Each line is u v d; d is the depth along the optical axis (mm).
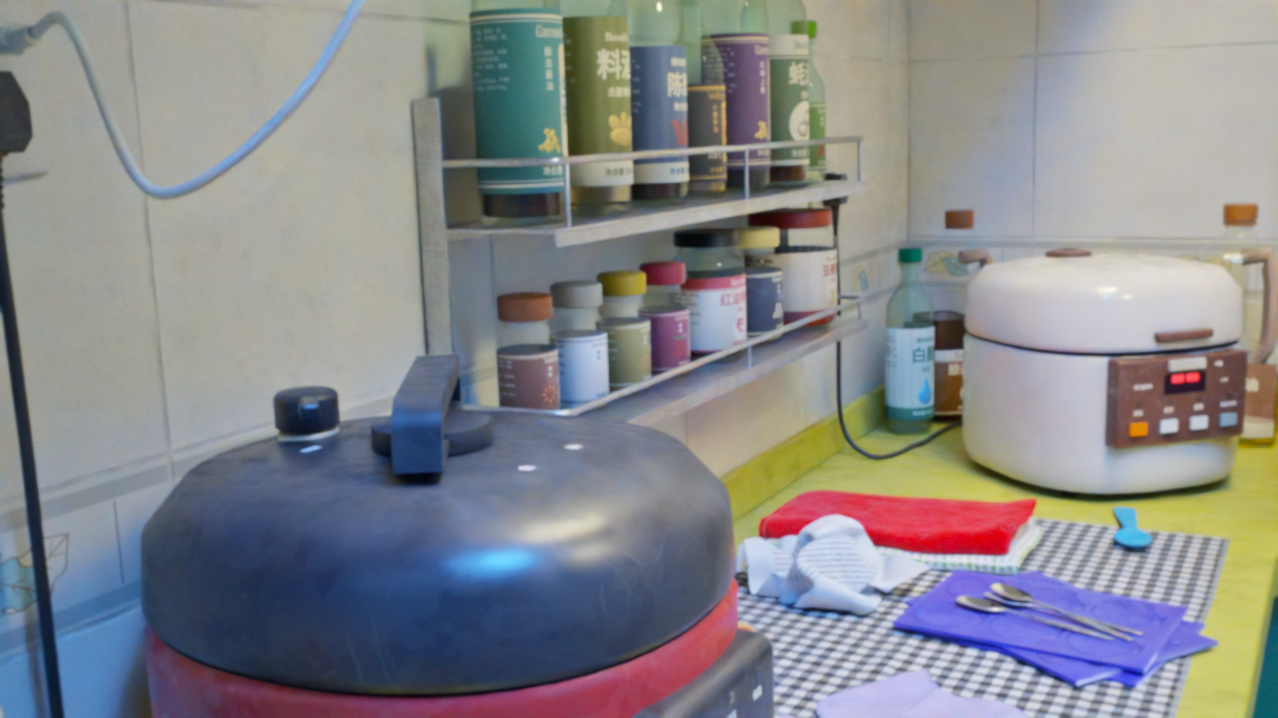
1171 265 1470
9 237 660
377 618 537
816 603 1150
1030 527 1347
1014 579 1196
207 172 582
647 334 1086
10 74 620
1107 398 1422
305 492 598
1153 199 1810
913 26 1923
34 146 659
